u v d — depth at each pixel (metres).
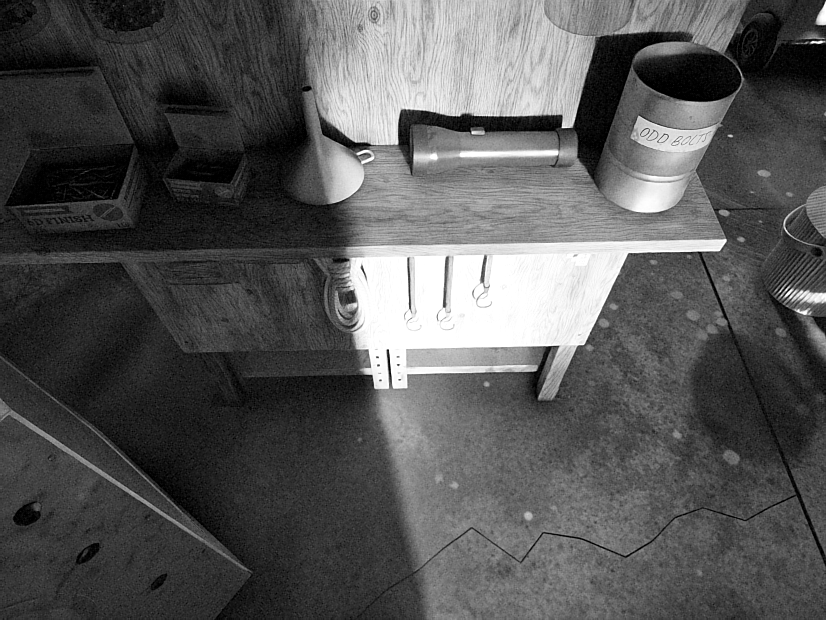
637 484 1.234
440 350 1.321
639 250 0.598
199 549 0.868
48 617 0.627
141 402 1.359
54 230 0.595
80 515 0.595
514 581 1.125
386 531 1.182
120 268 1.602
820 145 1.884
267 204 0.622
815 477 1.240
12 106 0.571
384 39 0.570
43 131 0.595
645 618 1.085
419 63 0.592
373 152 0.671
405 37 0.568
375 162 0.661
